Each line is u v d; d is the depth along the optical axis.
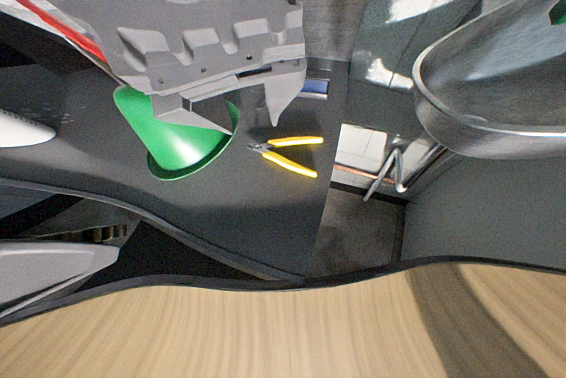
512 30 0.318
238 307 0.204
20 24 0.399
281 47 0.061
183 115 0.090
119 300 0.215
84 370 0.194
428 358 0.172
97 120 0.429
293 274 0.234
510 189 0.507
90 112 0.443
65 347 0.204
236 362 0.177
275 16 0.054
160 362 0.185
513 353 0.178
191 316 0.199
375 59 0.447
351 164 0.977
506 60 0.332
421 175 0.775
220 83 0.071
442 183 0.744
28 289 0.087
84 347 0.201
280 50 0.063
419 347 0.175
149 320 0.201
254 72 0.074
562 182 0.457
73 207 1.356
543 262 0.446
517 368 0.175
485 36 0.317
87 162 0.361
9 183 0.331
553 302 0.194
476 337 0.179
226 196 0.297
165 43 0.059
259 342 0.183
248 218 0.278
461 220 0.596
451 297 0.191
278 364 0.173
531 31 0.318
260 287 0.888
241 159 0.326
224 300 0.208
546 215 0.455
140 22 0.056
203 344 0.186
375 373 0.168
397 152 0.679
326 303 0.202
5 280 0.082
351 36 0.406
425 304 0.189
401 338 0.177
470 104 0.338
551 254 0.441
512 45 0.325
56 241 0.084
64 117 0.431
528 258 0.459
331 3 0.370
